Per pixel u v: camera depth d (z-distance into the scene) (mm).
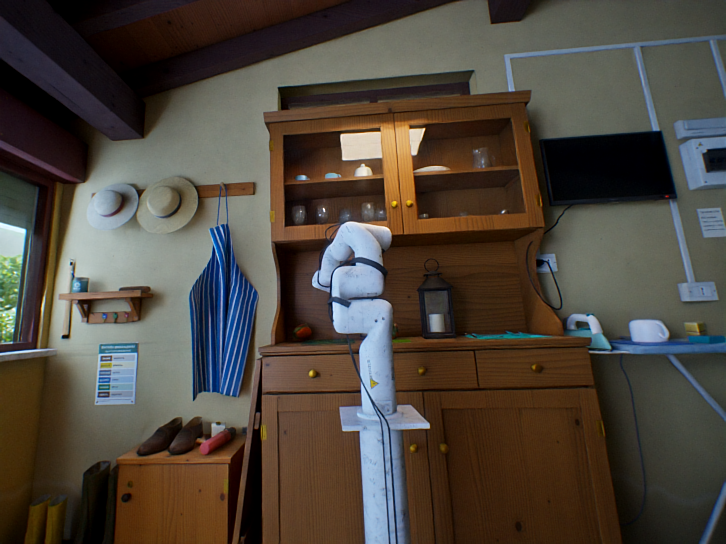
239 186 2090
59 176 2094
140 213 2064
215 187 2102
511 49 2120
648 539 1619
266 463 1406
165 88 2229
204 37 2129
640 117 1977
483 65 2117
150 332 1997
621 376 1750
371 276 1139
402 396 1408
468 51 2142
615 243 1866
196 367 1806
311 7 2133
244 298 1935
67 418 1949
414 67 2154
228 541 1476
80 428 1933
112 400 1943
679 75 2002
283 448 1418
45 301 2036
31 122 1845
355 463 1386
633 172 1811
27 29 1433
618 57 2052
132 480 1544
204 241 2067
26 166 1951
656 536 1619
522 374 1384
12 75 2012
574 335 1616
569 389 1361
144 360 1971
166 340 1980
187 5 1912
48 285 2062
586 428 1331
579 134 1990
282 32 2162
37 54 1512
